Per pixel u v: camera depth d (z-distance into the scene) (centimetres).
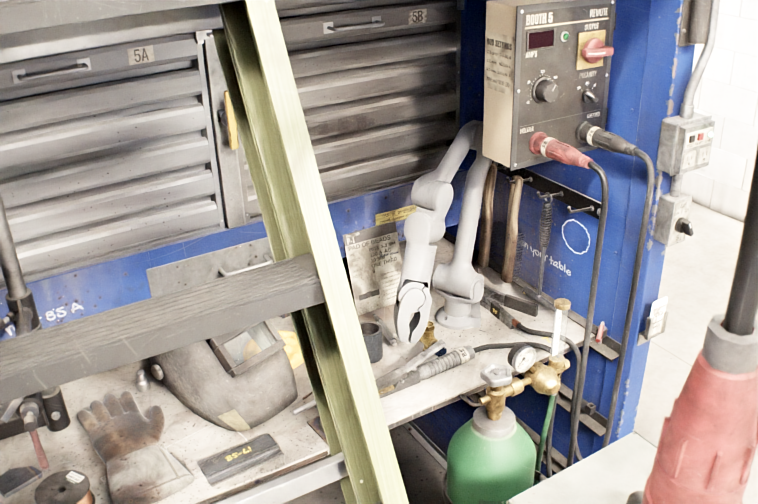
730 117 421.8
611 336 168.3
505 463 136.2
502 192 191.5
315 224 73.7
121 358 65.7
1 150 129.2
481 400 135.2
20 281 125.7
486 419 138.9
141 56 136.7
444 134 182.9
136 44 135.6
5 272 123.6
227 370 138.0
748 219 43.5
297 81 160.7
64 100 132.1
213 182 154.9
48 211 138.6
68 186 138.6
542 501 115.4
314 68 157.3
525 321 177.3
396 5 163.5
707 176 448.1
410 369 153.6
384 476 78.4
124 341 65.5
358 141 170.7
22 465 133.9
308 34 153.4
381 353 164.2
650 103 141.0
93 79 137.3
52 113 131.8
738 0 395.1
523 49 130.8
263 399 141.4
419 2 169.2
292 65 154.2
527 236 187.1
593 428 178.0
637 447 125.8
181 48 140.3
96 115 140.3
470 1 169.7
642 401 286.9
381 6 164.4
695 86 134.5
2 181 132.5
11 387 60.9
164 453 133.6
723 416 47.6
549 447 174.3
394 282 185.1
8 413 101.4
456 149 156.6
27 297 126.8
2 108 126.7
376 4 163.6
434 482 251.4
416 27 171.5
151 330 66.5
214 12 80.0
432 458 262.3
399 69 170.1
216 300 71.0
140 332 66.1
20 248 141.7
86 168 139.4
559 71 137.5
